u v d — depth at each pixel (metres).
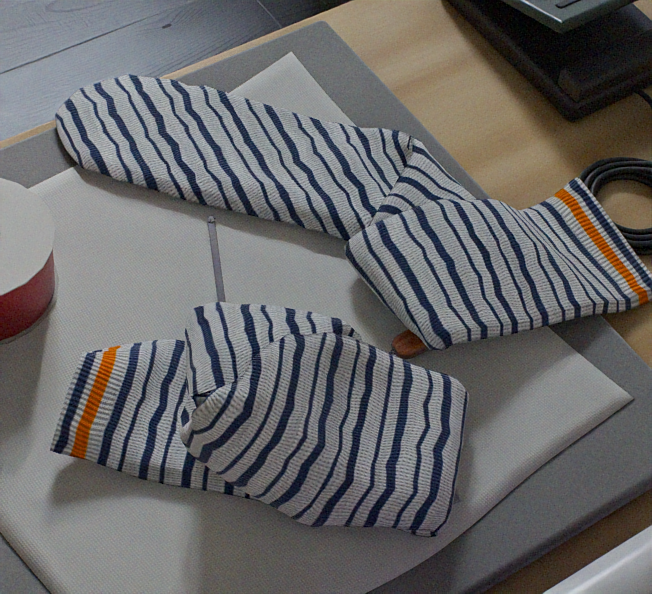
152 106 0.825
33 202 0.736
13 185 0.742
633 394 0.747
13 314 0.720
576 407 0.739
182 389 0.714
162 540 0.675
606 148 0.866
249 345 0.693
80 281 0.758
